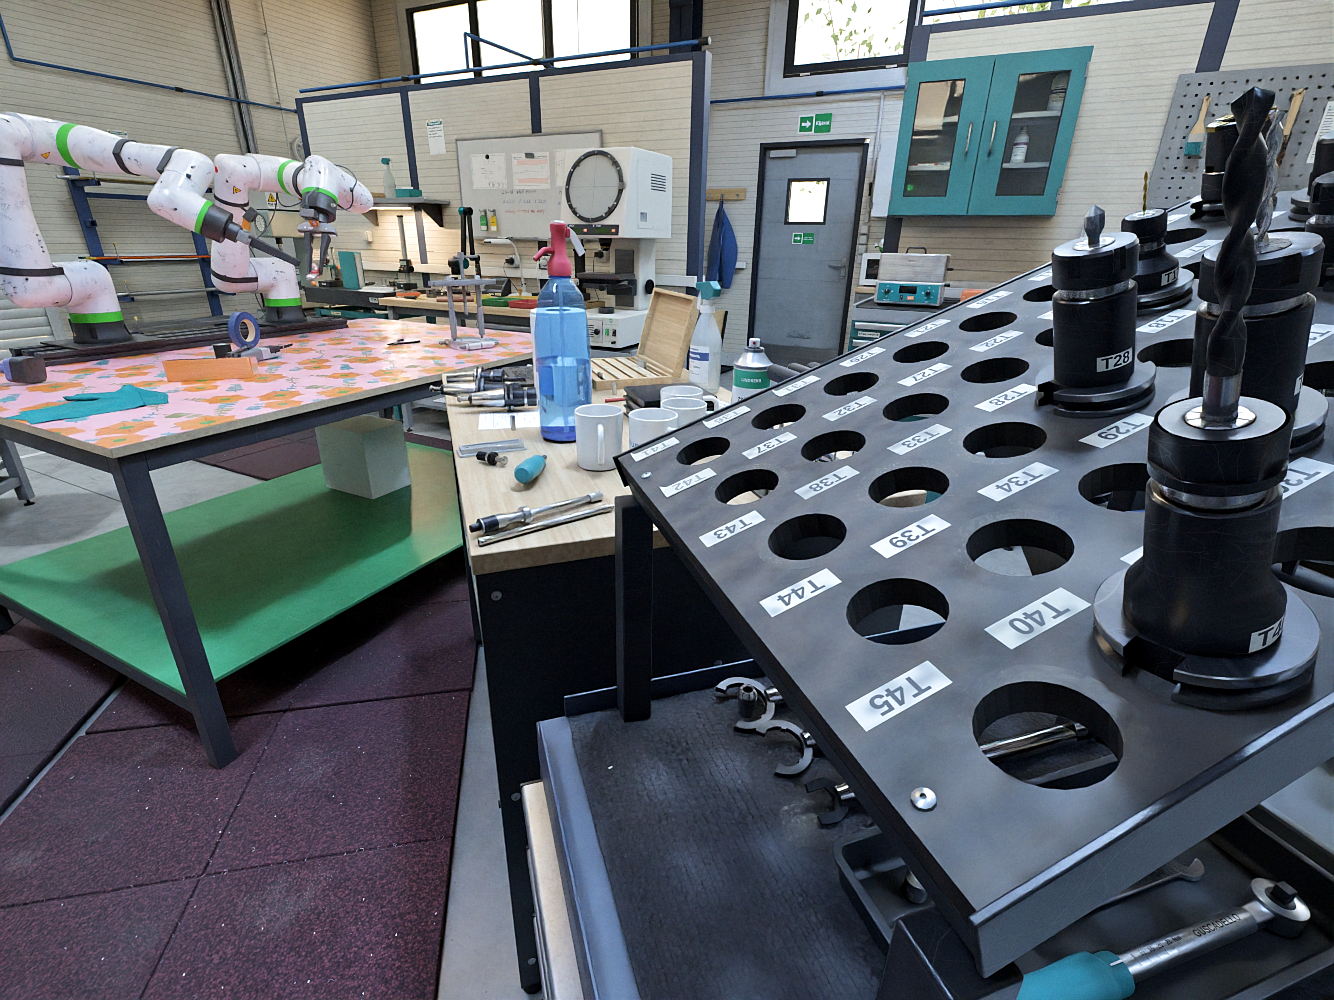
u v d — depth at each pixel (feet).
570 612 2.820
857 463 1.403
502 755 2.983
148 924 3.987
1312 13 7.780
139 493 4.265
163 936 3.921
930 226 10.378
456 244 14.882
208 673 4.906
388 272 16.152
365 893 4.197
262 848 4.490
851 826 1.770
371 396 5.729
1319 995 1.389
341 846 4.515
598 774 1.918
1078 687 0.782
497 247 14.382
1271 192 0.905
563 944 1.649
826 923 1.513
